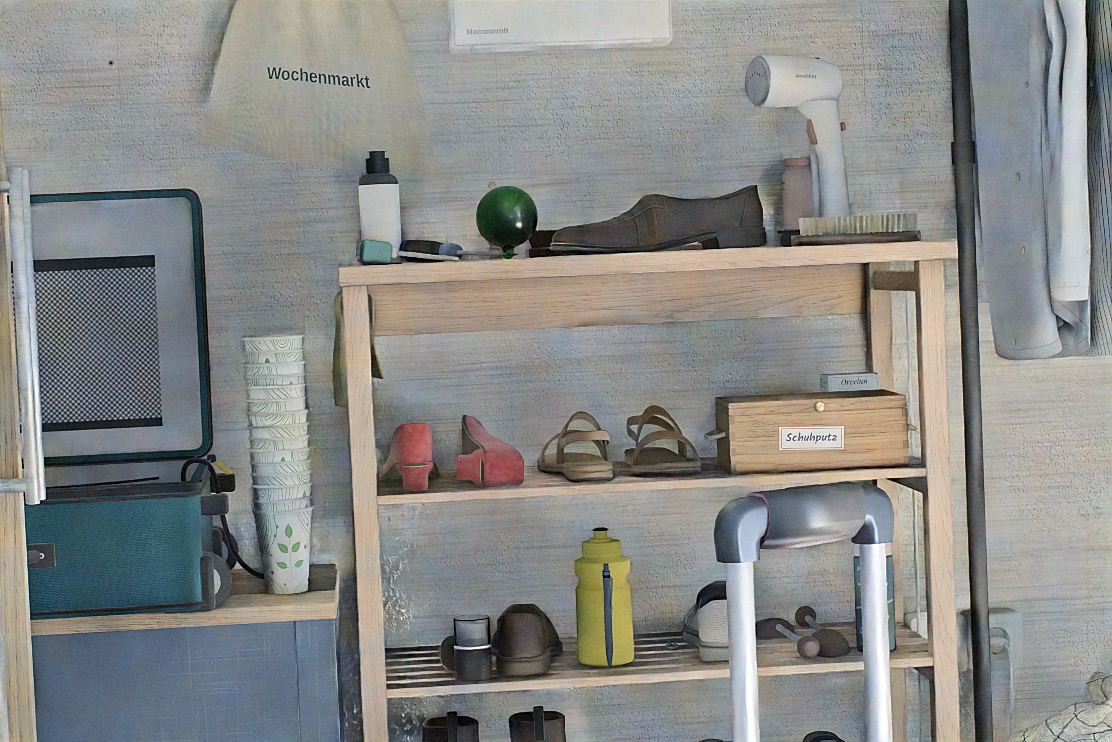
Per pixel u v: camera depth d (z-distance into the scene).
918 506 3.384
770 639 3.247
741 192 3.077
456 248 3.126
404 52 3.272
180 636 2.932
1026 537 3.399
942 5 3.355
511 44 3.235
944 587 3.045
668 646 3.195
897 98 3.356
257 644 2.940
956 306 3.376
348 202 3.297
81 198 3.218
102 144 3.266
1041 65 2.943
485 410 3.326
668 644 3.199
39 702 2.921
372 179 3.170
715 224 3.063
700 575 3.362
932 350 3.030
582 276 3.312
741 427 3.042
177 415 3.252
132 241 3.257
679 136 3.332
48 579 2.834
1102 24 2.950
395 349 3.312
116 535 2.841
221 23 3.272
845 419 3.048
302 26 3.233
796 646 3.180
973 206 3.089
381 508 3.320
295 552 3.003
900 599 3.350
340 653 3.324
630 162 3.328
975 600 3.111
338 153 3.264
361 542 2.979
